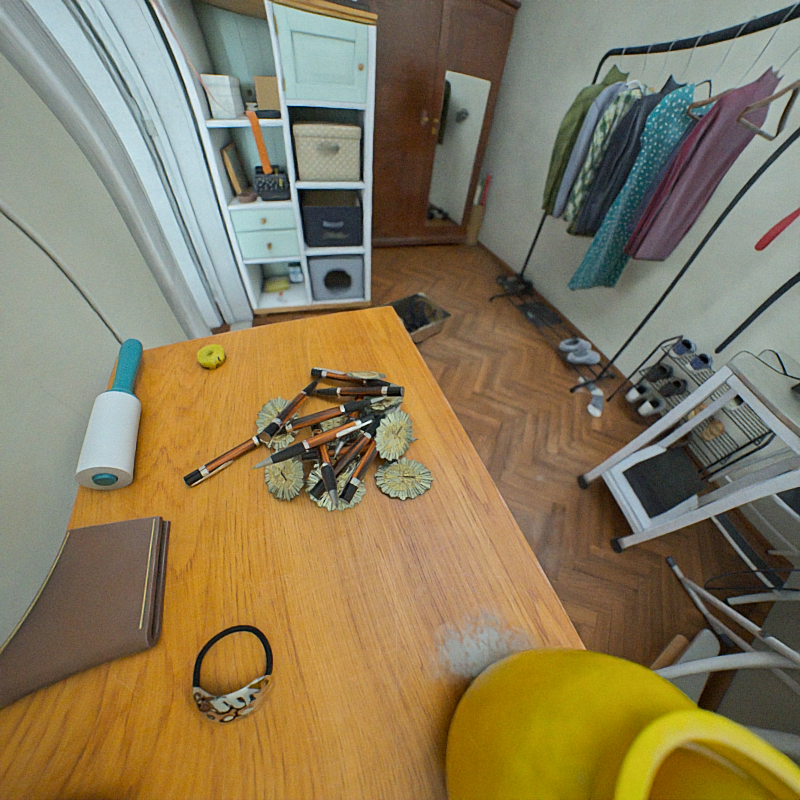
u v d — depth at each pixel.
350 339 0.441
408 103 1.736
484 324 2.041
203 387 0.348
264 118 1.032
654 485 0.997
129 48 0.758
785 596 0.848
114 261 0.414
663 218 1.058
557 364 1.873
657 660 0.837
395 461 0.317
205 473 0.272
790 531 1.084
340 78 0.965
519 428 1.492
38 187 0.289
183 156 1.005
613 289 1.779
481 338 1.932
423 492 0.299
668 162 0.978
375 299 2.062
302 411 0.347
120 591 0.184
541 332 1.963
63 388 0.274
